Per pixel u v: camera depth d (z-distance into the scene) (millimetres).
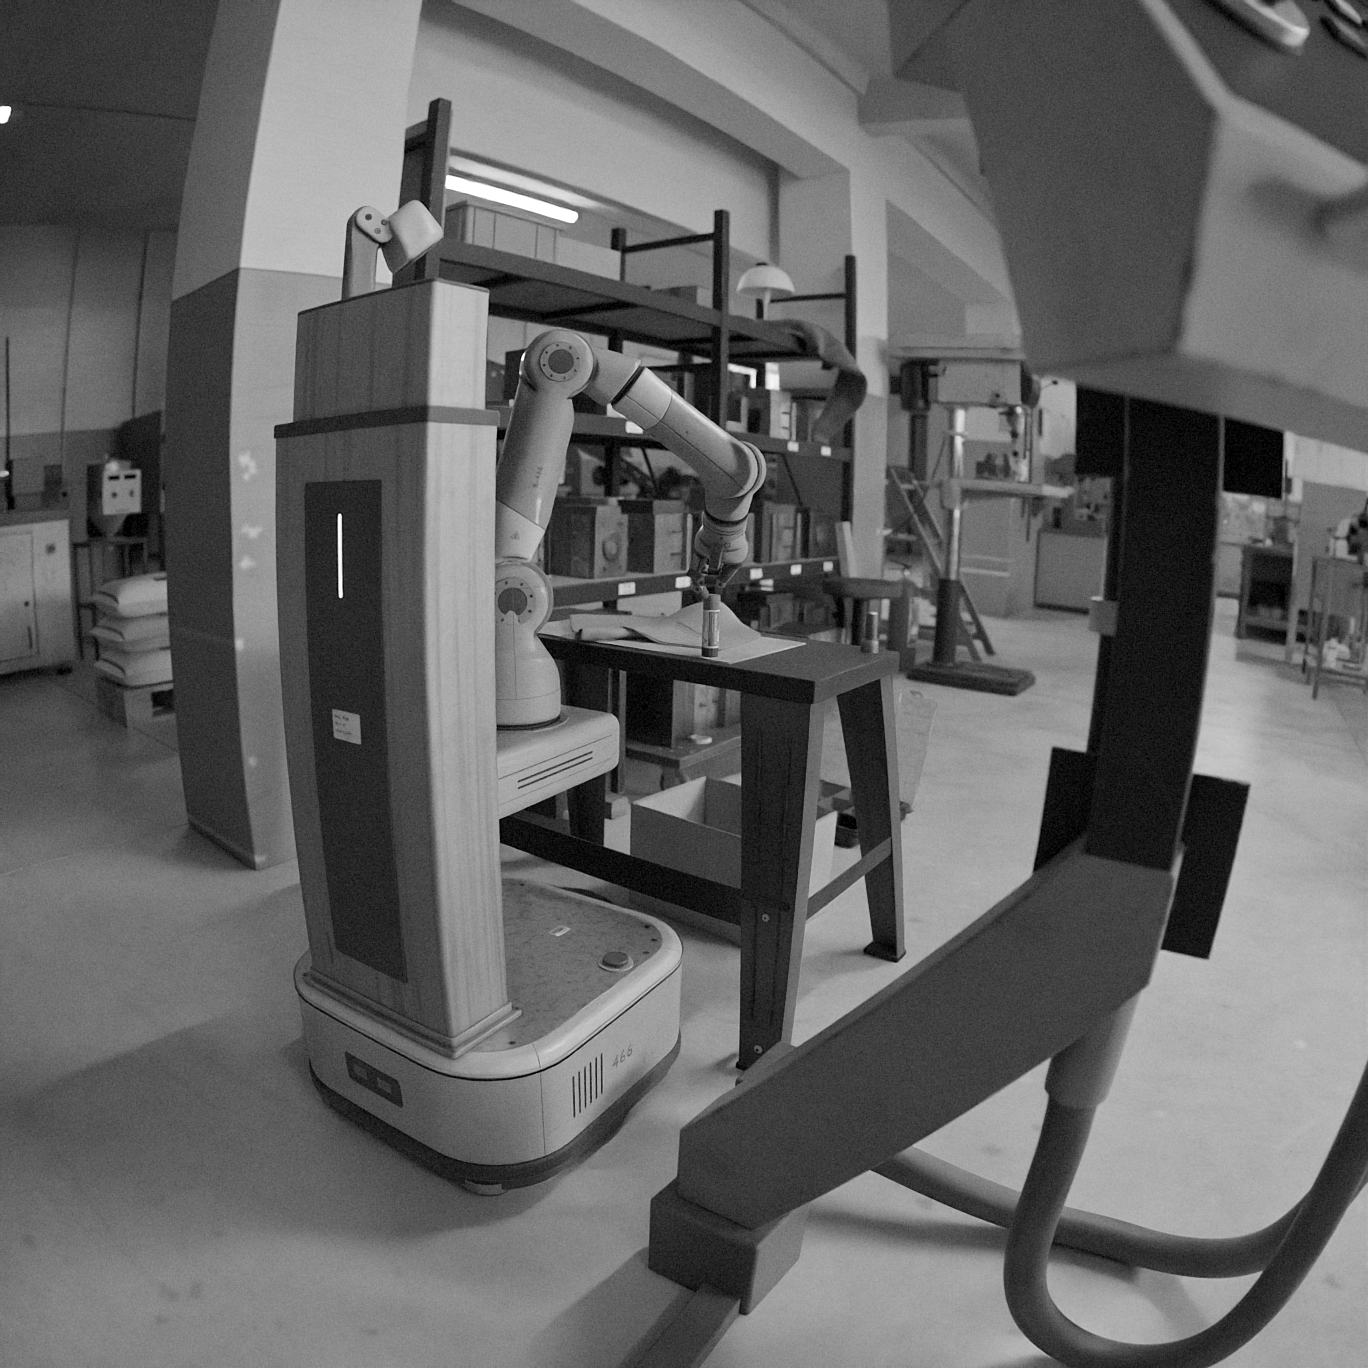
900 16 460
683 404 1107
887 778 1524
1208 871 592
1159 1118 1100
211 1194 936
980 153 395
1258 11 227
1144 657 544
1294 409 327
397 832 924
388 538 853
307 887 1038
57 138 2975
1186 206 244
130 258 4752
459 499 858
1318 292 253
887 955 1656
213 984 1451
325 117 1686
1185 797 539
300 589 940
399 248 1017
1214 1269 695
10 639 3651
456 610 878
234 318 1664
